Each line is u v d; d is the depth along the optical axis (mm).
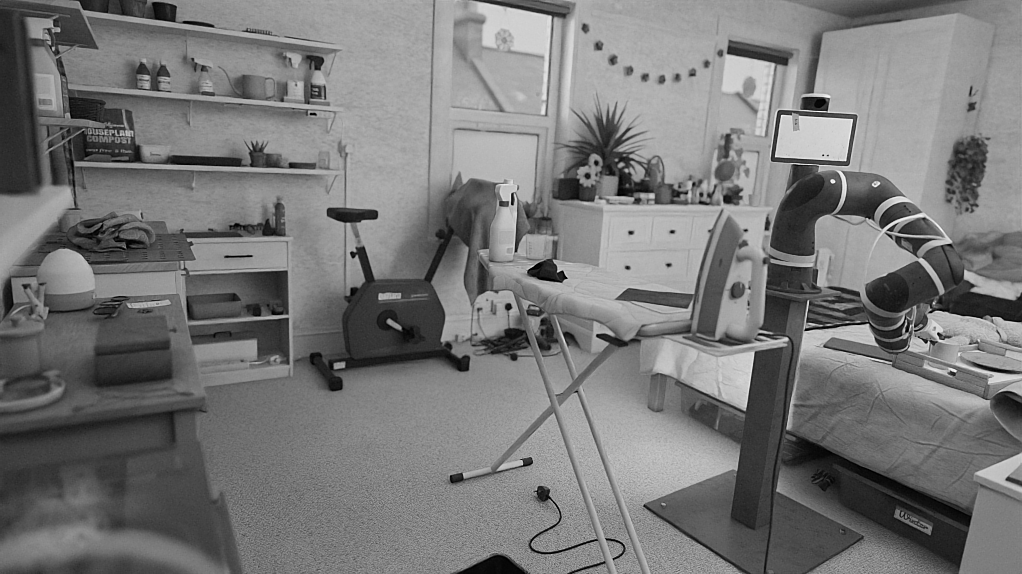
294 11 3284
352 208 3326
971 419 1927
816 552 2062
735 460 2700
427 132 3790
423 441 2710
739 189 4815
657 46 4525
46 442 1056
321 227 3591
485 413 3036
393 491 2304
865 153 4914
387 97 3623
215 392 3101
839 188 1843
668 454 2720
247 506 2158
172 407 1120
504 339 4135
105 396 1115
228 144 3259
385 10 3515
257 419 2830
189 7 3047
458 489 2343
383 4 3502
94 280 1668
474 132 4132
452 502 2254
